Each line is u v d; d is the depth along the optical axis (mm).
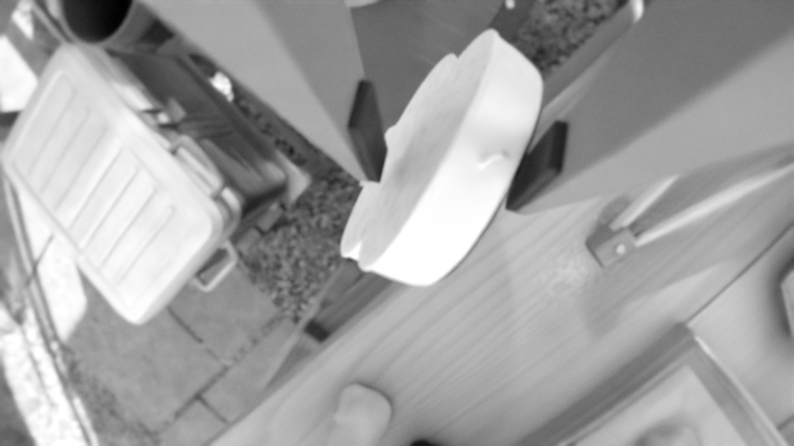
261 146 895
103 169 612
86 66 584
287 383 358
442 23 452
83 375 1512
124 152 604
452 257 70
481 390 337
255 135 892
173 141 641
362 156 74
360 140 65
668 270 297
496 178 66
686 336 277
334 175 1202
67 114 602
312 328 776
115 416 1536
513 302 317
